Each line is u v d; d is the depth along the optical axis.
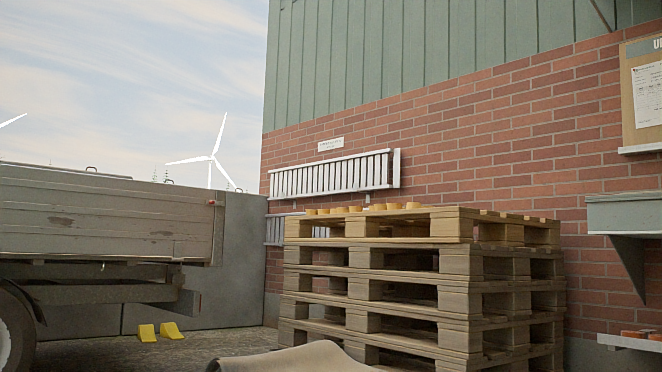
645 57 2.357
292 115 4.564
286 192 4.381
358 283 2.357
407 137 3.466
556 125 2.666
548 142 2.689
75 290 2.313
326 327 2.478
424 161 3.327
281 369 2.102
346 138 3.956
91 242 2.129
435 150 3.267
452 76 3.236
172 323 3.844
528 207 2.736
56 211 2.050
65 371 2.660
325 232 3.929
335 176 3.919
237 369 1.978
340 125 4.029
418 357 2.518
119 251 2.199
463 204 3.057
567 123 2.622
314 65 4.389
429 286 2.577
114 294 2.421
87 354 3.094
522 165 2.790
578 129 2.575
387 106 3.647
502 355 2.049
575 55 2.629
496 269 2.190
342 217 2.495
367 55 3.884
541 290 2.256
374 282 2.325
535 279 2.421
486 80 3.028
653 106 2.307
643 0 2.405
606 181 2.444
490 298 2.189
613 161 2.429
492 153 2.942
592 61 2.558
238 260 4.436
